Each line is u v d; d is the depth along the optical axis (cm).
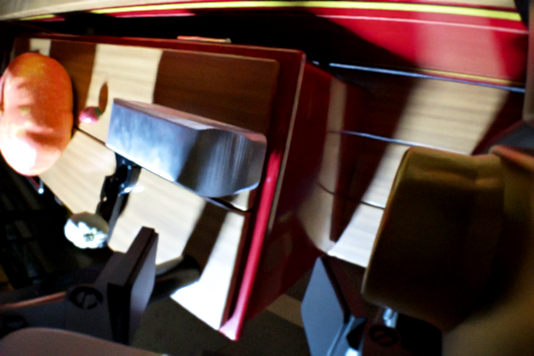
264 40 42.6
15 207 284.3
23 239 235.5
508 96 35.3
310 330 9.8
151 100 33.0
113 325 7.1
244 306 24.9
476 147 37.3
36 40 58.7
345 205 47.1
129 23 48.6
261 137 23.9
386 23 23.0
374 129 47.0
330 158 36.4
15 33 88.3
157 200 30.8
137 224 32.4
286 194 27.9
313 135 30.8
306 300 11.3
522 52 19.7
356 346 7.2
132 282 8.1
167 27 46.4
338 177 40.7
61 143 39.3
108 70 39.0
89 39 46.3
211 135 21.4
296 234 31.9
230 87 27.0
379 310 75.4
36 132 36.2
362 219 46.0
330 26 28.0
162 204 30.3
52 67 39.9
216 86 27.9
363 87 46.0
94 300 7.1
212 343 107.5
